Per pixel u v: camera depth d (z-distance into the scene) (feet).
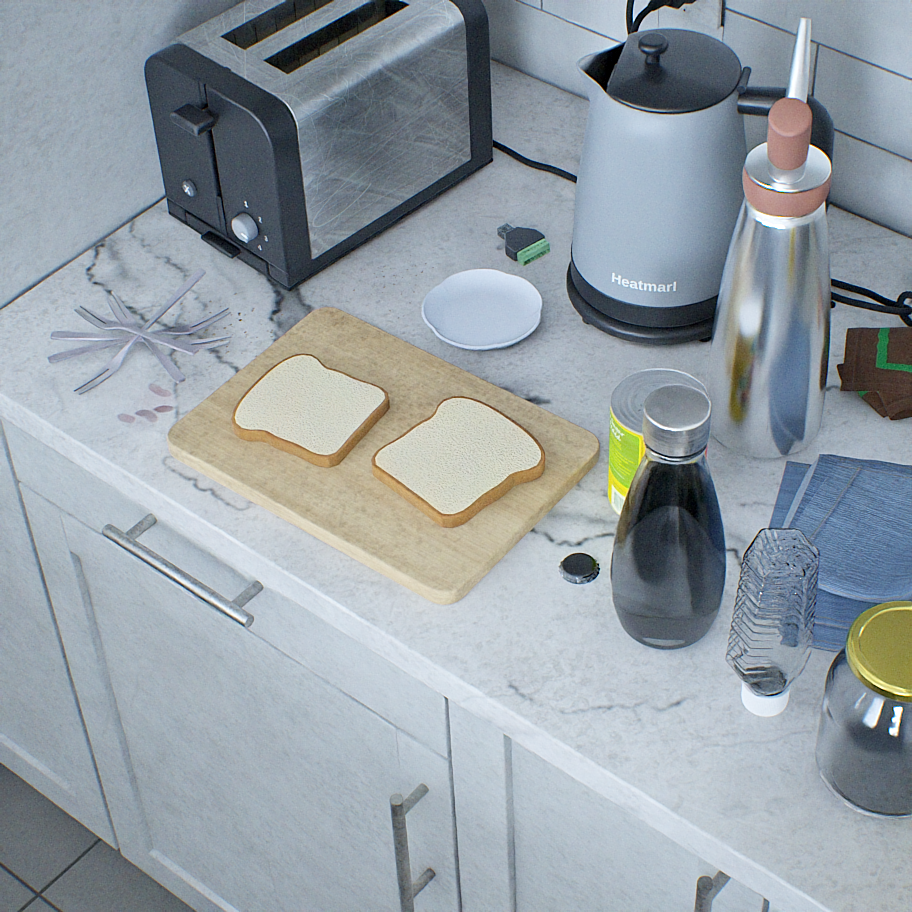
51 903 7.826
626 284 5.389
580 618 4.824
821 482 5.090
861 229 5.865
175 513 5.184
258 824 6.547
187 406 5.416
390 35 5.568
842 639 4.736
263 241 5.651
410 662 4.806
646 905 5.110
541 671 4.710
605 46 6.190
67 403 5.442
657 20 5.982
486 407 5.233
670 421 4.280
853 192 5.866
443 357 5.523
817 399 5.099
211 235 5.825
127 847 7.471
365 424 5.209
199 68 5.475
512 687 4.679
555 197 6.027
